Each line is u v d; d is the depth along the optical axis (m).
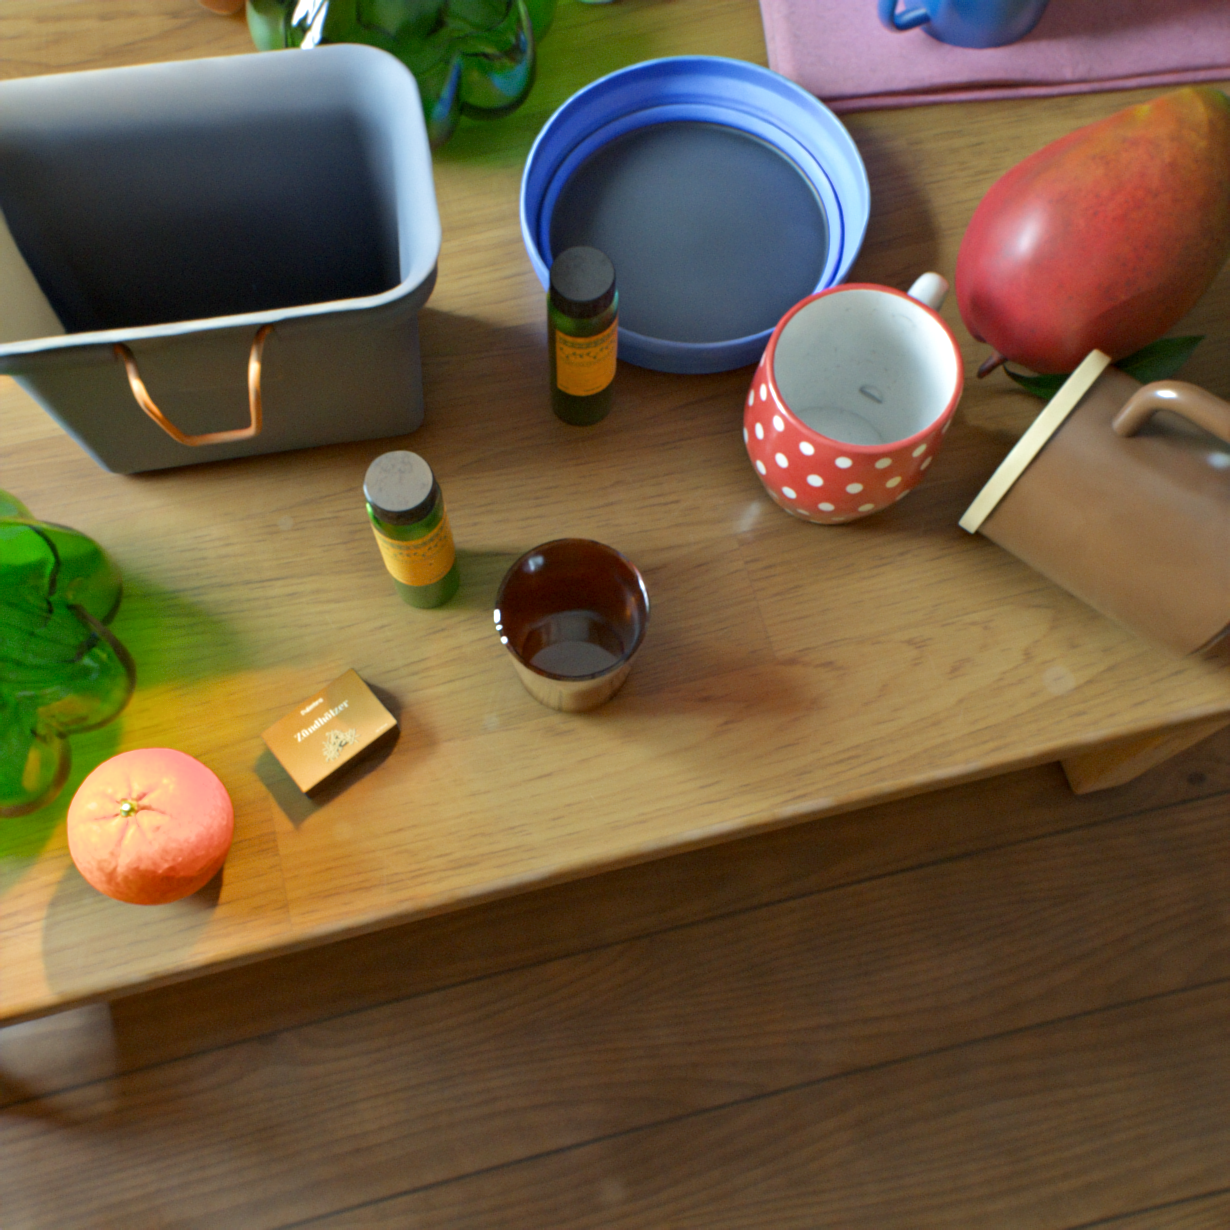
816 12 0.690
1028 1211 0.914
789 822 0.565
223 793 0.523
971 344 0.634
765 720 0.568
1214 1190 0.919
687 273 0.643
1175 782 1.019
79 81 0.516
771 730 0.567
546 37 0.702
